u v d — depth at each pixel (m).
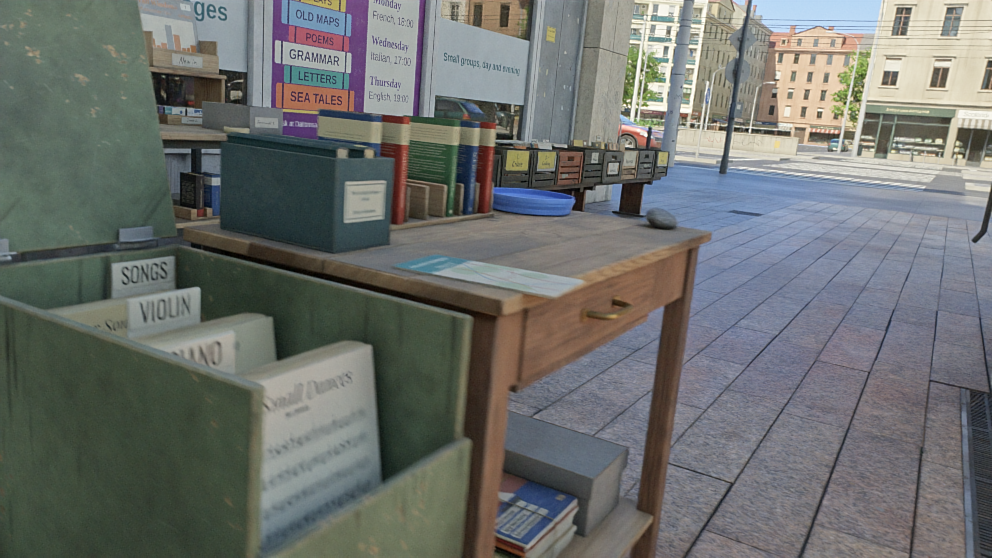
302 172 0.939
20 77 0.854
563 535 1.389
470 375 0.841
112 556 0.658
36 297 0.850
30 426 0.696
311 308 0.885
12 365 0.697
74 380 0.651
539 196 1.621
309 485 0.751
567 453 1.509
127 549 0.645
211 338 0.682
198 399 0.572
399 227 1.155
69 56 0.902
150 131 0.984
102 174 0.926
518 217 1.419
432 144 1.277
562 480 1.444
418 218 1.228
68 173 0.892
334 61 5.358
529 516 1.338
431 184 1.267
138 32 0.979
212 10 4.445
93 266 0.900
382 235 1.009
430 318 0.800
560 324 0.976
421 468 0.733
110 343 0.618
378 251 0.973
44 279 0.854
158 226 0.985
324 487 0.769
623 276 1.148
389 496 0.692
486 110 7.610
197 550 0.597
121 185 0.946
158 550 0.623
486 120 7.625
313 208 0.938
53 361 0.663
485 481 0.854
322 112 1.126
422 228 1.189
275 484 0.713
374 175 0.972
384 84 5.862
